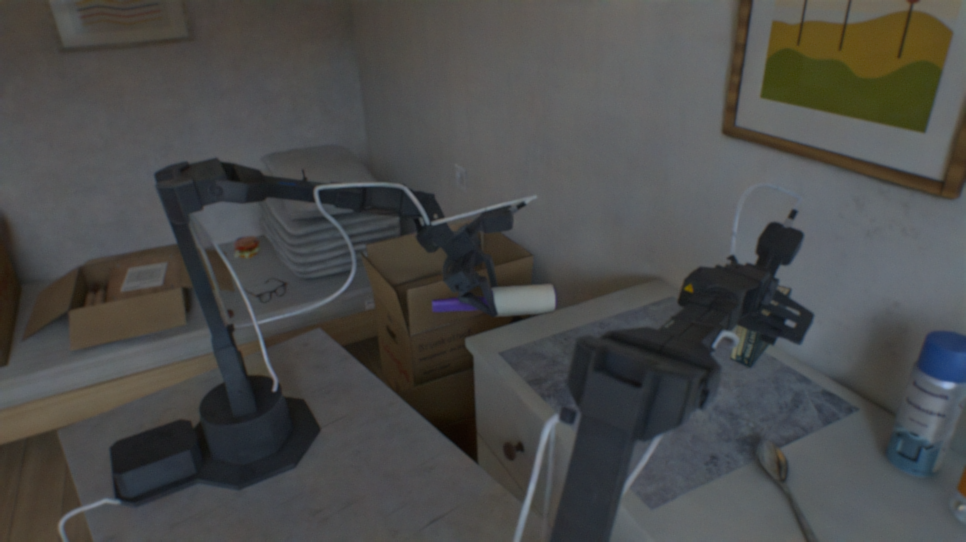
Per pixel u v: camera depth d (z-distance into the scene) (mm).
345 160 2747
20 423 2137
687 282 709
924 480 875
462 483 934
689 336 590
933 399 827
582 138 1587
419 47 2366
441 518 879
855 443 943
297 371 1198
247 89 2904
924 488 863
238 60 2841
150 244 2972
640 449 947
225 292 2600
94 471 984
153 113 2770
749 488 874
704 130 1227
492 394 1207
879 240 968
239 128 2952
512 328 1258
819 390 1053
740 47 1090
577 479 493
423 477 948
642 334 574
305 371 1197
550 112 1688
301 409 1084
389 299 1846
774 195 1118
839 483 876
